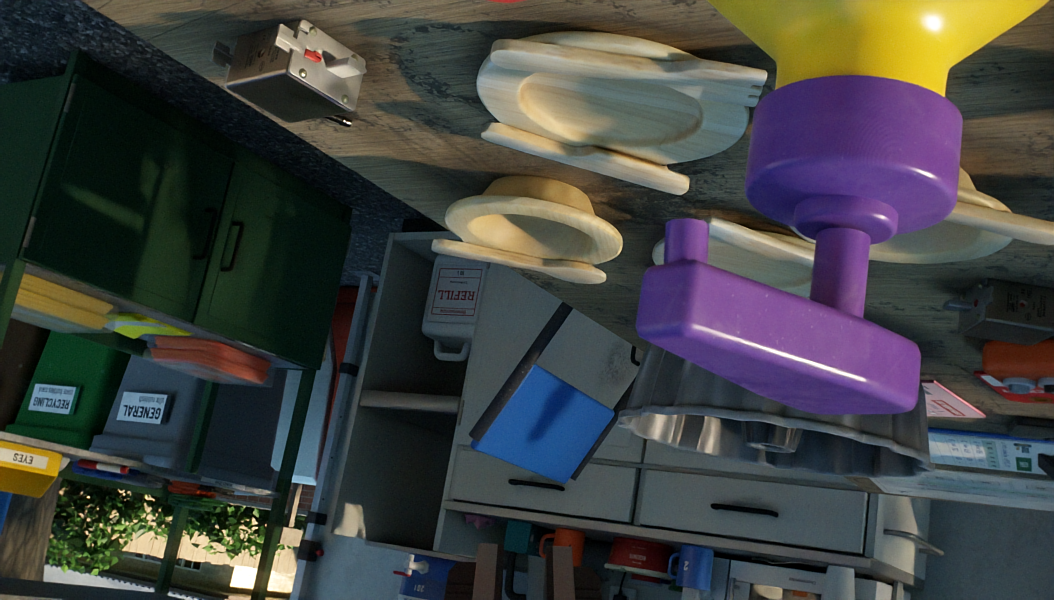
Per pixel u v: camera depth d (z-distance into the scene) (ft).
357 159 2.258
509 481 8.931
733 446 3.401
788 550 7.734
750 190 0.574
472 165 2.179
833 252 0.549
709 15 1.477
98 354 12.928
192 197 9.009
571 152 1.891
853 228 0.559
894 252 1.973
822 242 0.556
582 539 9.007
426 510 11.214
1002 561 8.885
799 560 7.811
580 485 8.736
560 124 1.854
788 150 0.537
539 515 8.843
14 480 8.614
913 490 5.590
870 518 7.578
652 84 1.668
